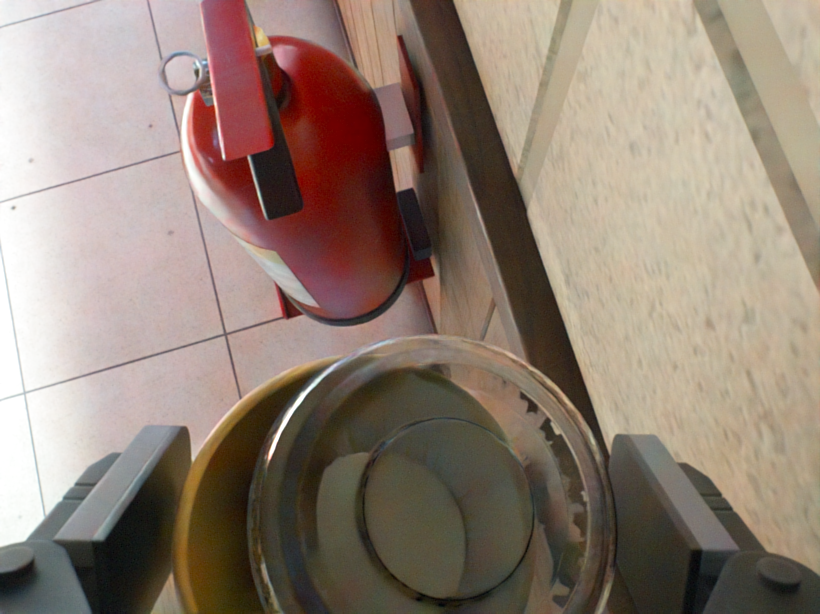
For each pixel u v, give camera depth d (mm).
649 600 110
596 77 182
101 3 1555
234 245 1424
